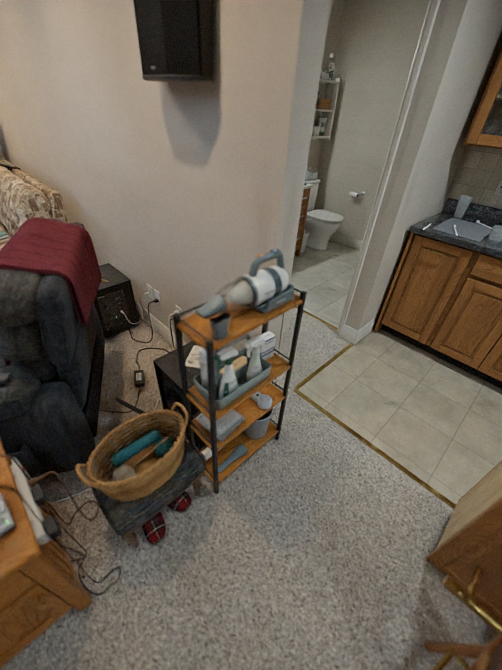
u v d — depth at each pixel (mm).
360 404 1970
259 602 1166
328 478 1571
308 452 1684
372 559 1294
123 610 1128
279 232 1144
